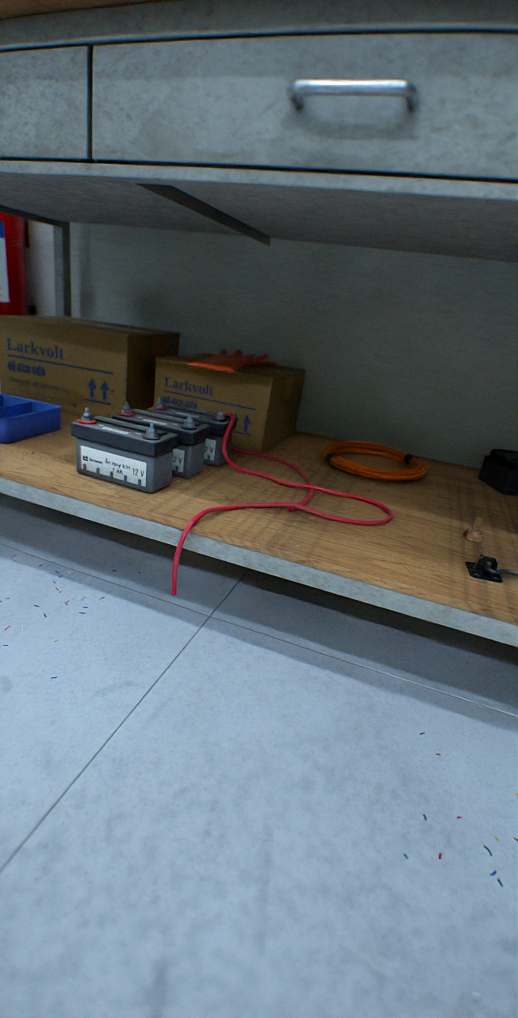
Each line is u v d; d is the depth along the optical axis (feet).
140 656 2.131
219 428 2.647
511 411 3.382
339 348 3.636
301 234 2.848
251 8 1.297
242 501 2.342
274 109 1.376
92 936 1.174
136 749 1.691
